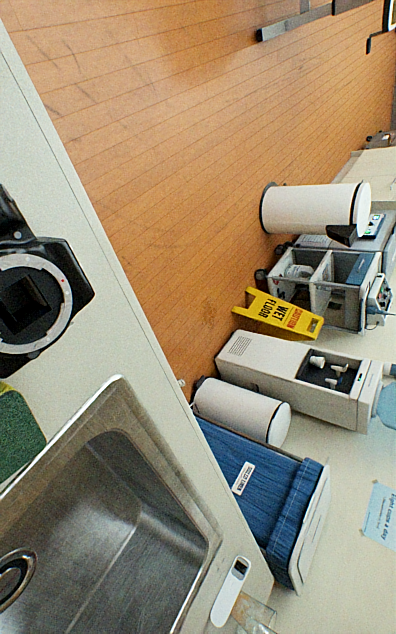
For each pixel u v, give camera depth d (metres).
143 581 0.645
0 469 0.250
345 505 1.693
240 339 2.295
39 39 1.054
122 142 1.367
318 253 2.674
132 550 0.689
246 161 2.161
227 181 2.027
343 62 3.267
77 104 1.185
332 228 2.154
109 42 1.244
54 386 0.311
